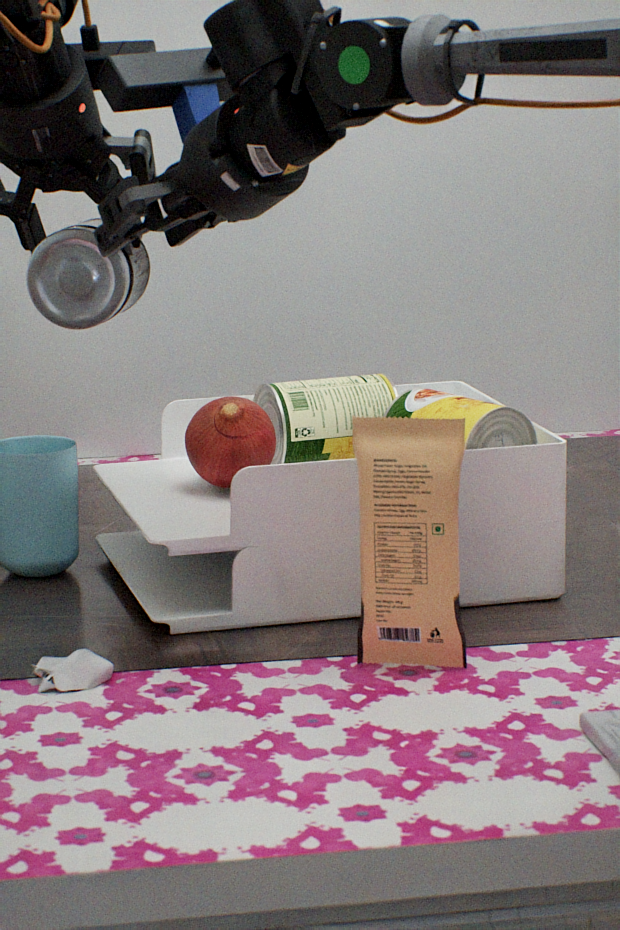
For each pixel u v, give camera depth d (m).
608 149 2.262
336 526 1.682
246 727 1.481
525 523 1.721
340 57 1.431
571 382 2.309
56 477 1.797
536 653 1.621
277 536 1.672
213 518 1.709
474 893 1.303
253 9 1.472
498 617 1.702
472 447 1.716
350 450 1.827
